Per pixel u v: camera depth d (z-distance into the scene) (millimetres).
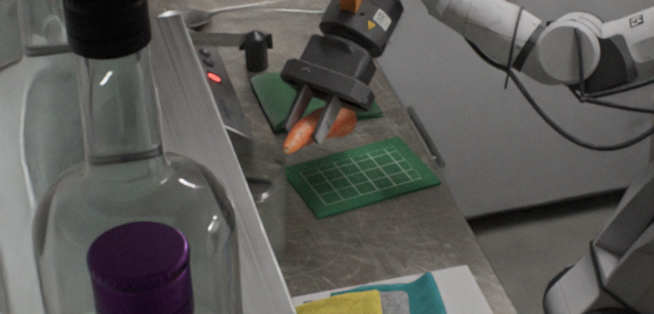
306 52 2127
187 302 542
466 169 3613
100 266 530
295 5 2749
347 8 2110
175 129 1147
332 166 2339
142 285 525
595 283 2505
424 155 2358
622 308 2496
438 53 3444
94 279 535
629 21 2083
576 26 2064
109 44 626
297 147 2083
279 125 2422
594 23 2119
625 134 3673
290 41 2649
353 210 2253
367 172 2323
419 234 2201
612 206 3805
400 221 2227
